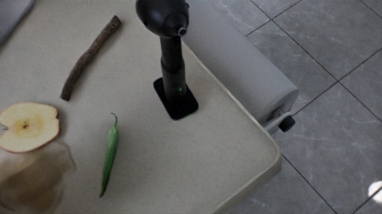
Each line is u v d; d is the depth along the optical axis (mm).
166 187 500
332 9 1531
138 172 508
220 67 681
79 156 516
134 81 569
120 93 559
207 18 712
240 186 509
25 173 502
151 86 566
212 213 493
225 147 526
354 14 1522
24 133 520
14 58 582
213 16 717
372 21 1508
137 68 579
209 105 554
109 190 497
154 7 391
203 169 512
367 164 1248
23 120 529
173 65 460
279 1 1544
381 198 1200
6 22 599
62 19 617
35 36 601
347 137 1288
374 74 1400
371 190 1210
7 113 533
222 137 533
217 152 523
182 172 509
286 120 668
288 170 1234
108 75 572
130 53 591
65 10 625
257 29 1480
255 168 517
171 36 402
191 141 529
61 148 520
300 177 1224
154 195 495
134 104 552
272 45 1449
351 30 1487
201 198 495
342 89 1370
